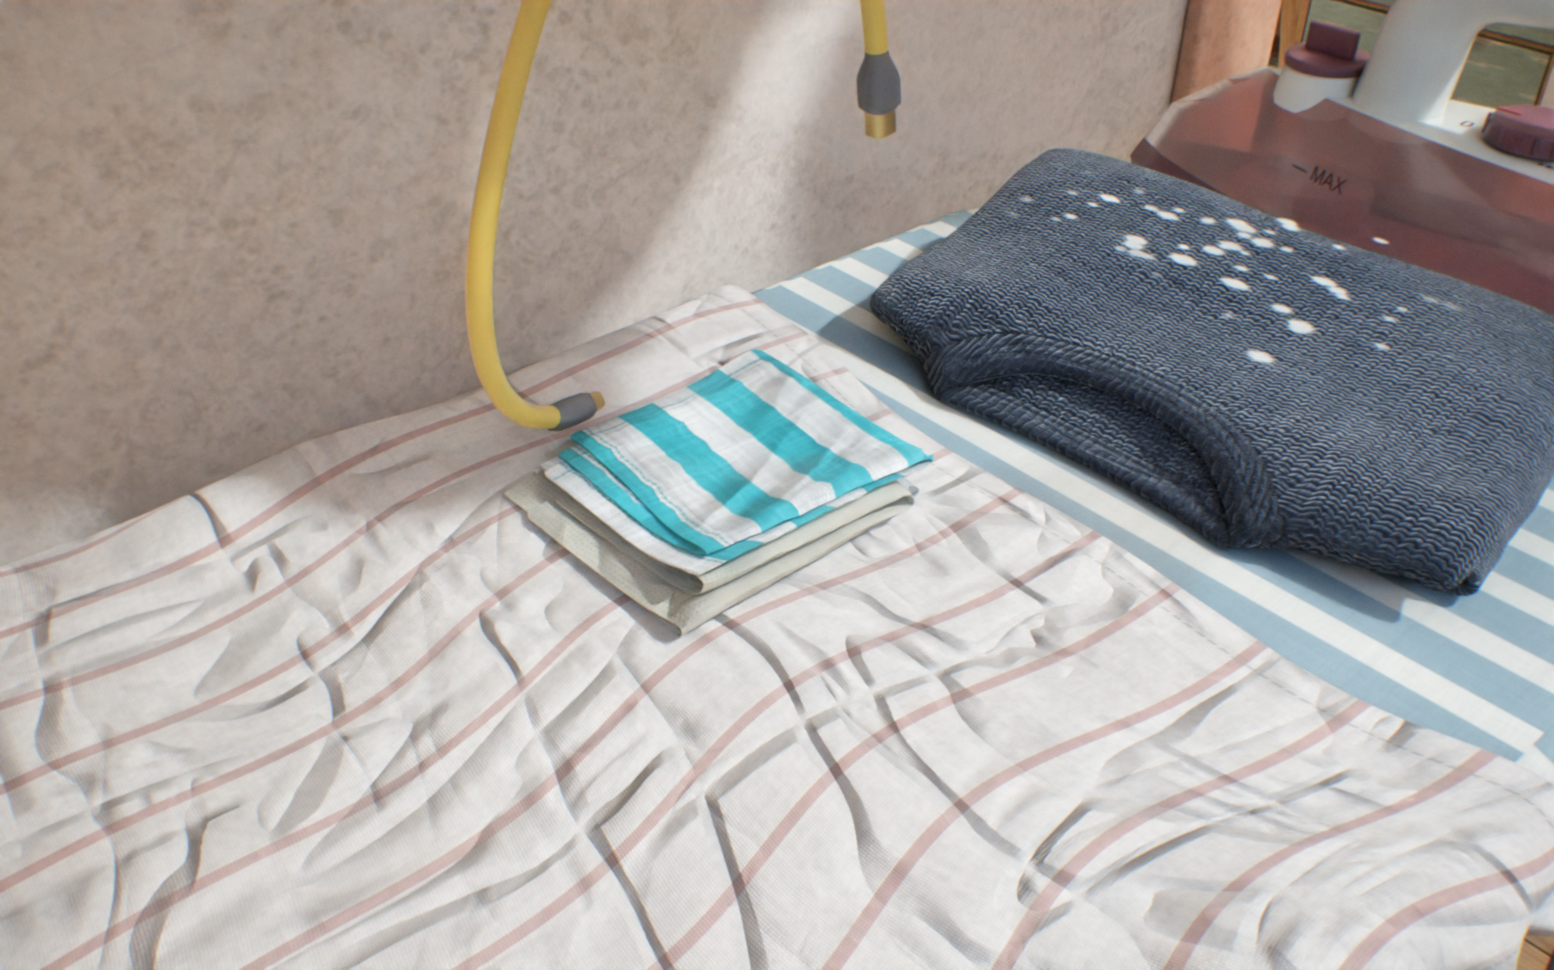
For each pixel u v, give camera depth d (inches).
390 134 19.88
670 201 23.91
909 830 13.94
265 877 13.41
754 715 15.24
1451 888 13.30
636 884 13.38
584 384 20.71
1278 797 14.32
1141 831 13.95
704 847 13.75
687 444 18.64
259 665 15.83
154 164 17.87
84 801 14.17
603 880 13.41
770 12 23.56
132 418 19.16
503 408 17.41
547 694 15.43
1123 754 14.80
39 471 18.61
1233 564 17.56
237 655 15.96
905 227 28.39
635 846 13.75
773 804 14.21
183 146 18.01
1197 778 14.53
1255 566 17.53
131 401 19.04
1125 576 17.19
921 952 12.78
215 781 14.41
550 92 21.35
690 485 17.87
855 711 15.30
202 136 18.12
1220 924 12.84
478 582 17.01
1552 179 20.88
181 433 19.74
